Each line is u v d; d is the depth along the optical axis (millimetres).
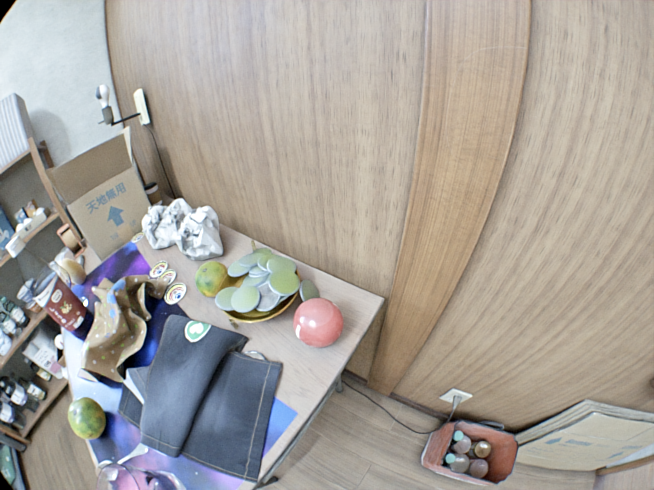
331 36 222
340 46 227
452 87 189
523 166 205
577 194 176
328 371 315
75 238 516
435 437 631
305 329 304
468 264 326
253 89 337
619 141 110
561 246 220
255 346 345
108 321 284
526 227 241
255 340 354
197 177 653
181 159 654
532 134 179
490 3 107
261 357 325
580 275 216
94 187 425
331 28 214
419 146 252
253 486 173
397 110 252
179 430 199
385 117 266
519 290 294
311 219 464
